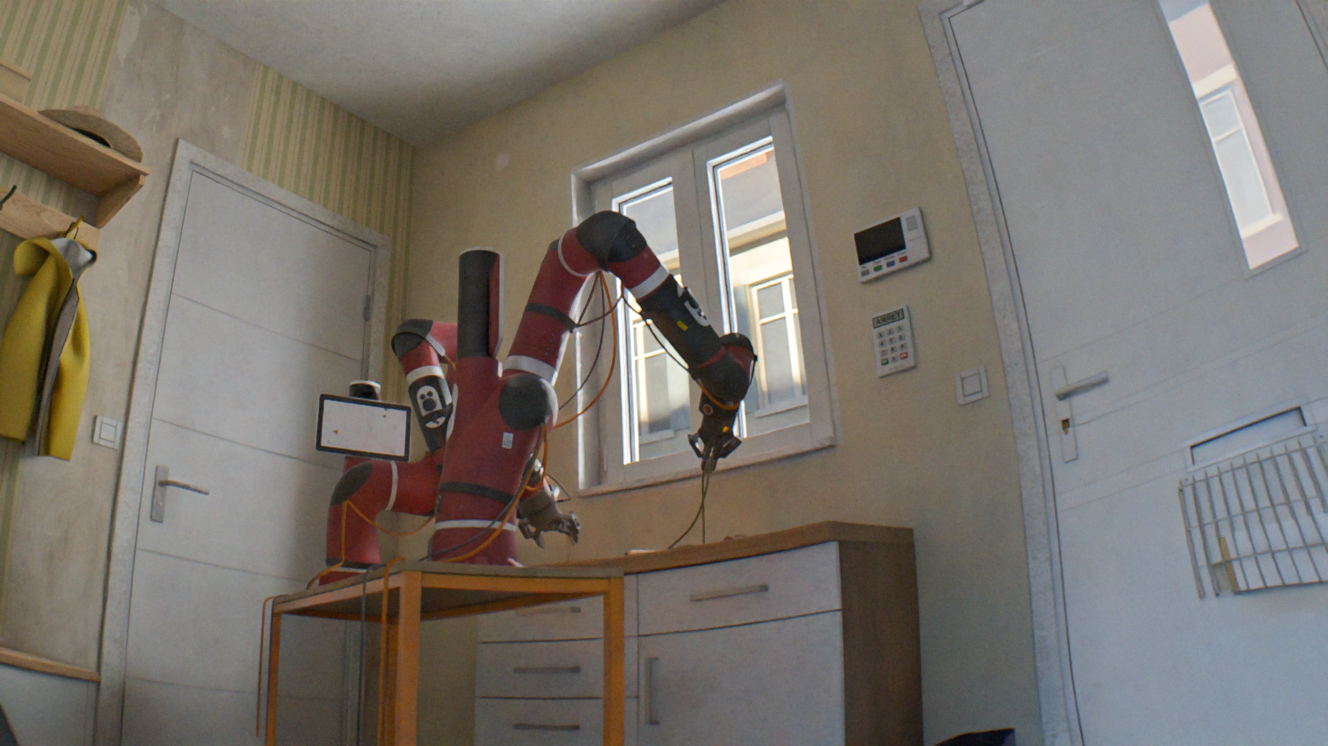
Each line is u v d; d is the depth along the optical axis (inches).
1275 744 45.49
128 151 100.33
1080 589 59.84
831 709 54.35
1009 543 67.14
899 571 68.85
